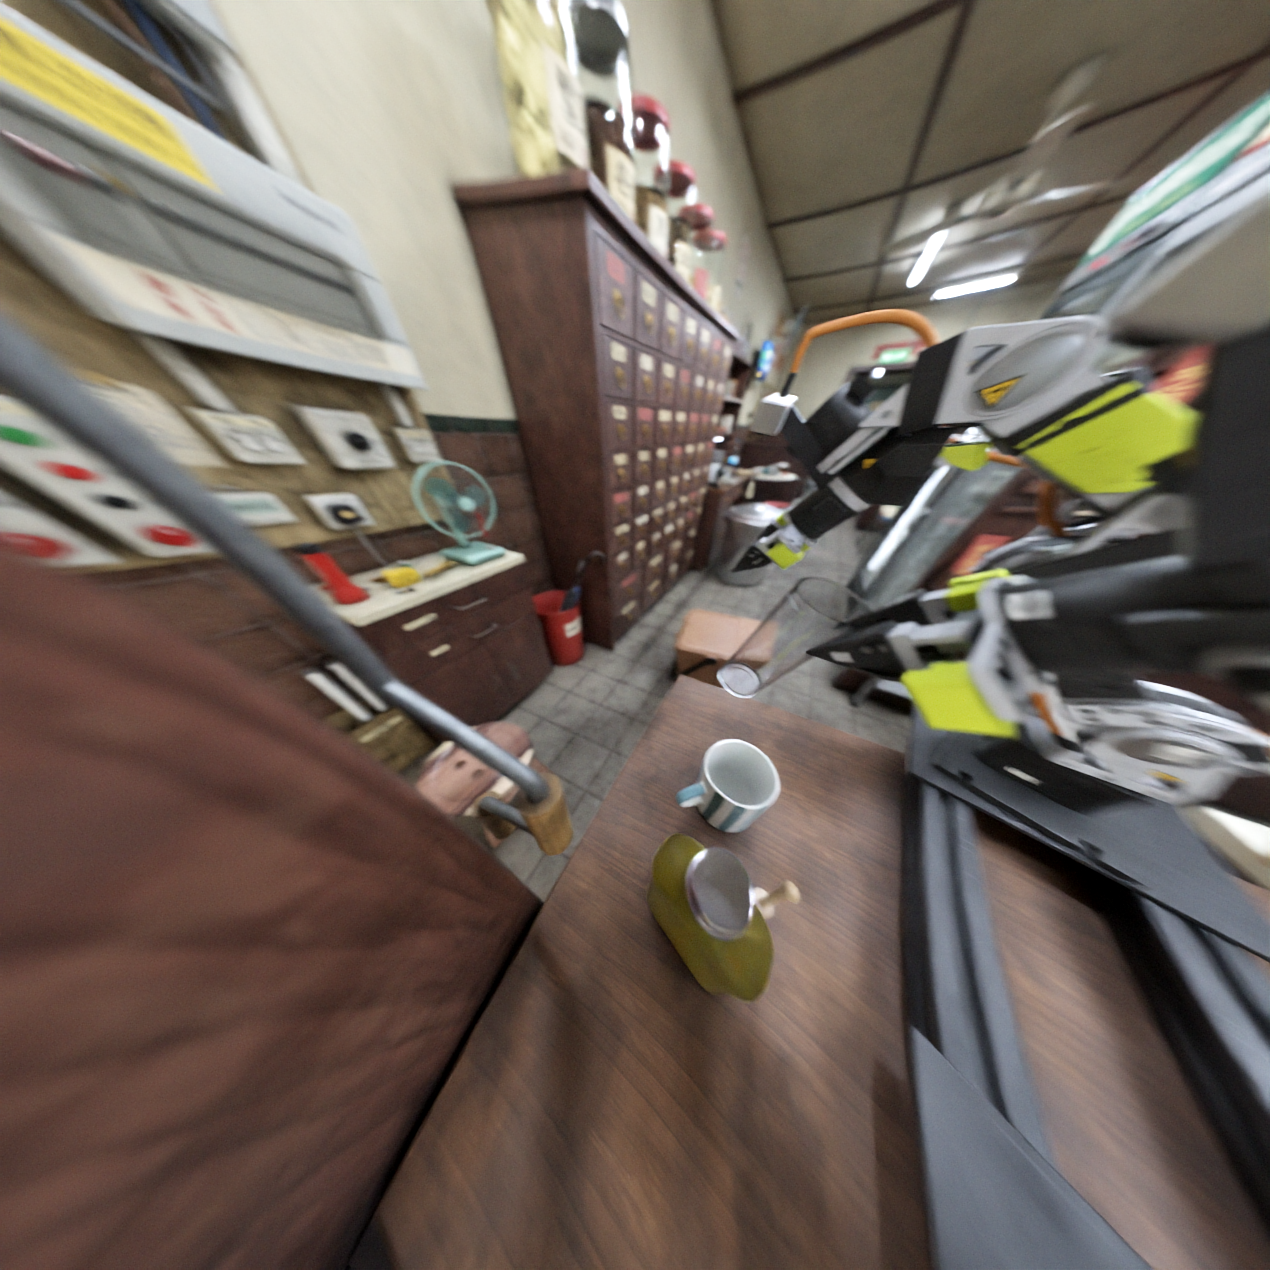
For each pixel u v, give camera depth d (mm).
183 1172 120
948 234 3038
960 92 1951
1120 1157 264
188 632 751
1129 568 144
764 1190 235
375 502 907
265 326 654
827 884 339
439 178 901
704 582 2795
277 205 652
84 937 76
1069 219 3078
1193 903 336
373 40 800
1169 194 1261
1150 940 323
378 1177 233
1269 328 107
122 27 591
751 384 3947
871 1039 275
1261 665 114
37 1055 81
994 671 129
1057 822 366
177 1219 126
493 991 294
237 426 682
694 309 1403
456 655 1047
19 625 56
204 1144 121
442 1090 251
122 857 74
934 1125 230
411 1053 209
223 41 620
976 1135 231
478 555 1030
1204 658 122
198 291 604
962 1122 233
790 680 1761
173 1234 128
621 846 352
